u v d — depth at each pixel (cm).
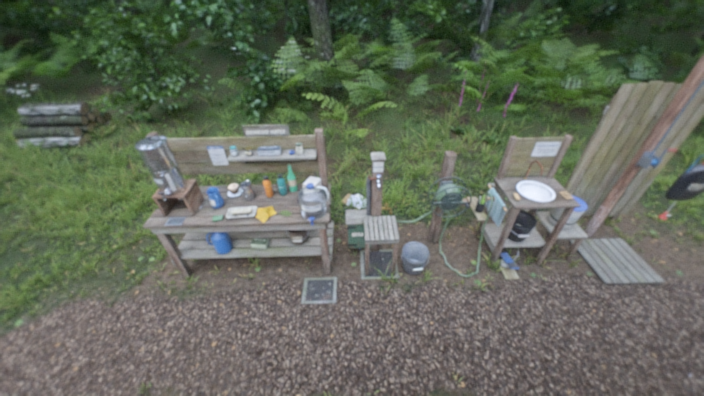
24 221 380.4
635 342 247.0
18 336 258.9
